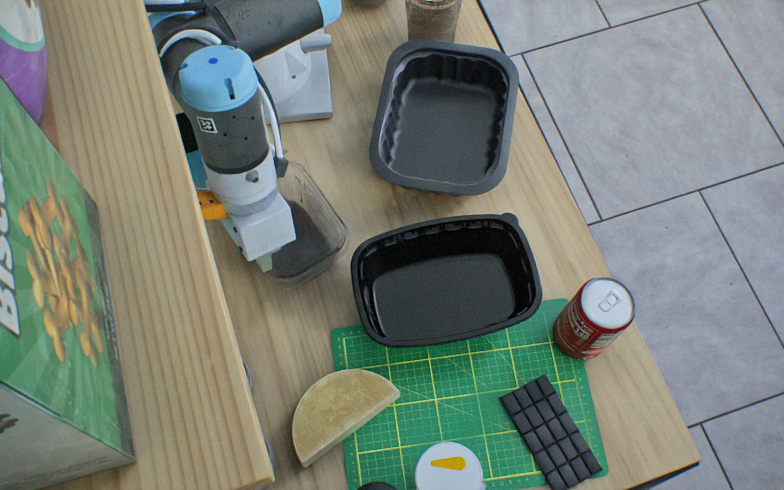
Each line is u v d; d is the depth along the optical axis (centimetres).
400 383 101.5
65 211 41.1
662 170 187.1
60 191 41.1
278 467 97.9
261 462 42.3
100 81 51.4
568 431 98.5
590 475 96.7
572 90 195.5
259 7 76.7
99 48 52.4
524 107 117.3
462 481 86.2
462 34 122.3
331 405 97.6
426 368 102.3
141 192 48.4
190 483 41.9
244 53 70.9
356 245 109.0
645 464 98.0
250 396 44.5
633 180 186.2
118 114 50.5
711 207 183.5
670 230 181.3
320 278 107.2
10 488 40.2
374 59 120.6
